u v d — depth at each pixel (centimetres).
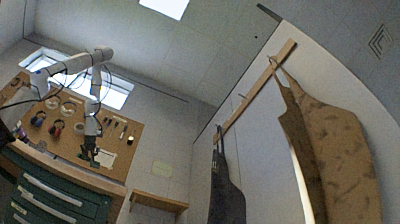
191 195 166.2
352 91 58.4
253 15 210.6
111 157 158.4
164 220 144.4
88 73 234.1
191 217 146.5
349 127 48.5
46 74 62.0
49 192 63.9
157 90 259.3
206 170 158.0
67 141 144.5
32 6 175.4
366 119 49.6
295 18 208.0
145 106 229.4
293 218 62.0
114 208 93.9
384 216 31.1
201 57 250.1
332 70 71.1
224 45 237.9
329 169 44.7
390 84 254.9
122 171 155.0
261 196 84.5
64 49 223.7
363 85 54.1
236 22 217.4
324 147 49.9
